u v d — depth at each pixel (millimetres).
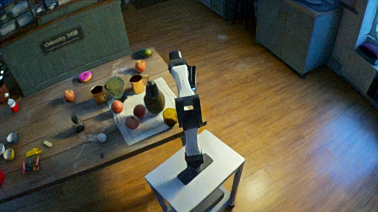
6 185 1029
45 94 1594
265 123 2253
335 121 2167
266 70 2832
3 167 1120
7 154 1171
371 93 2257
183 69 965
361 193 1554
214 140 1274
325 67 2813
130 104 1442
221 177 1112
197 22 3863
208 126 2289
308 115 2267
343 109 2268
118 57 3211
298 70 2621
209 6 4104
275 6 2553
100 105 1458
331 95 2439
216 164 1167
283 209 1615
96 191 1847
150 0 4829
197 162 1098
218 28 3663
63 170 1119
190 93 871
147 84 1218
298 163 1893
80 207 1731
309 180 1757
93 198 1798
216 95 2583
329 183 1699
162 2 4689
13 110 1446
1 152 1161
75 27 2645
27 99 1574
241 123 2281
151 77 1615
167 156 2080
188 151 1024
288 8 2368
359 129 2045
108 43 3016
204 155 1200
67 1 2392
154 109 1307
